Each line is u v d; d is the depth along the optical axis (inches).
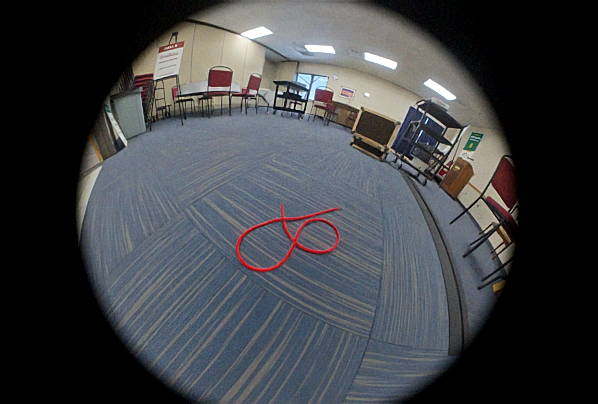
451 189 79.34
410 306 8.51
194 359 3.29
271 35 76.67
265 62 168.72
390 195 26.28
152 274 6.10
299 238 12.98
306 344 6.13
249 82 64.66
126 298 3.34
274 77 212.44
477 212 58.22
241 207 14.25
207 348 4.29
